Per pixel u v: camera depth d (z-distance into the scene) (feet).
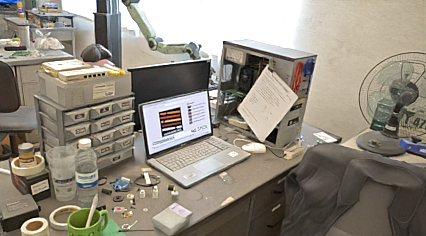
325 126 7.515
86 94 3.637
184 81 5.140
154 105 4.391
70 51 15.833
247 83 5.796
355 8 6.521
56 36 13.210
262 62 5.197
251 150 4.960
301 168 4.048
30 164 3.435
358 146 5.541
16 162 3.497
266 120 5.097
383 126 6.118
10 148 8.353
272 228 5.152
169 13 10.054
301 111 5.283
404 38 6.045
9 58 8.417
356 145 5.570
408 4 5.887
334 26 6.884
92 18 13.212
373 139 5.514
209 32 8.976
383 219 3.689
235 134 5.522
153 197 3.743
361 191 3.759
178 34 9.954
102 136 3.901
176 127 4.697
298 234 4.180
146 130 4.331
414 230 3.517
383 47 6.322
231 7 8.335
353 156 3.741
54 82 3.542
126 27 11.764
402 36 6.060
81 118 3.627
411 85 5.248
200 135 5.057
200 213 3.575
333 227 3.985
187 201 3.746
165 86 4.907
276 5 7.480
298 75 4.753
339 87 7.092
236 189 4.054
